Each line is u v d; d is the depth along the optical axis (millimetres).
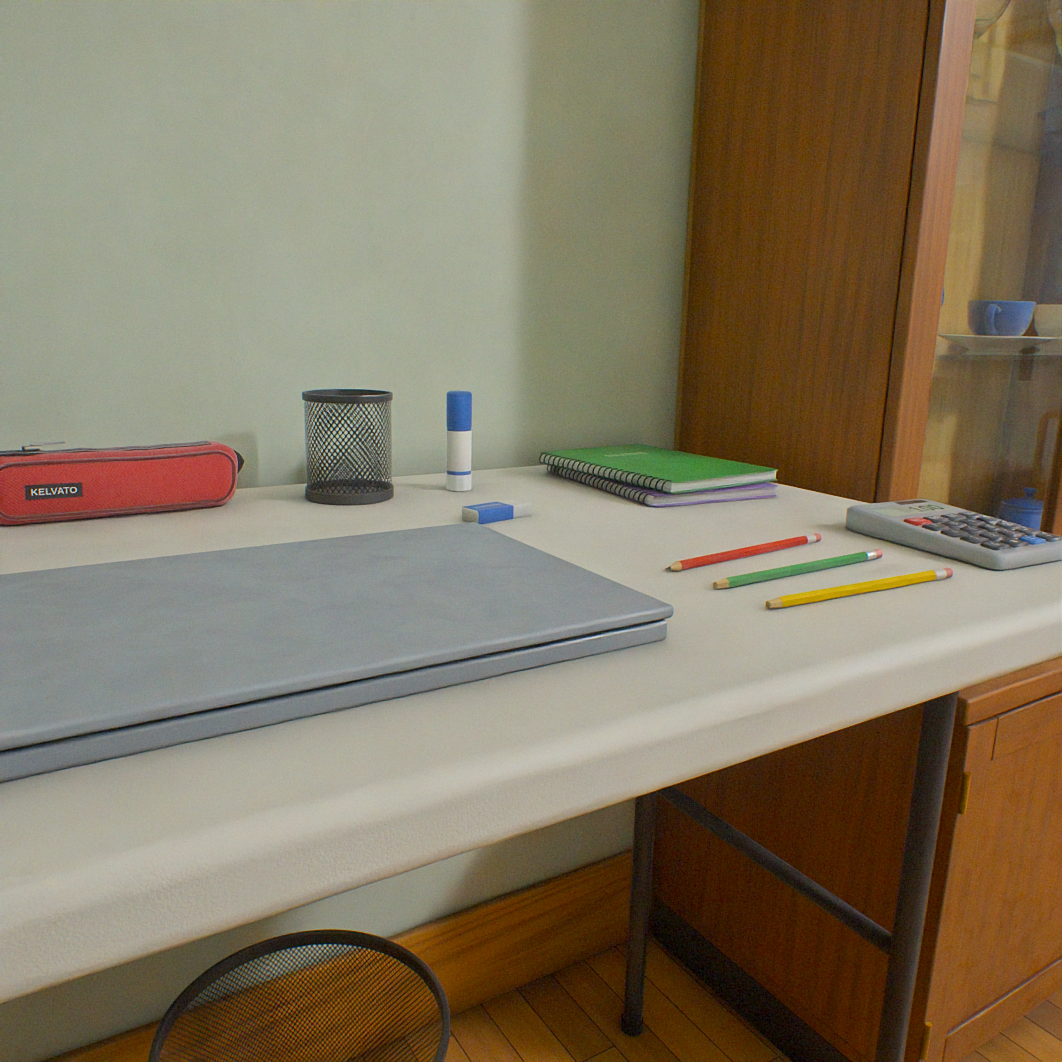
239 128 827
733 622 506
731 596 554
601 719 378
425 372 978
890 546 690
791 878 880
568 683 415
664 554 651
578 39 991
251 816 300
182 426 855
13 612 431
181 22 784
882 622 511
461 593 478
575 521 752
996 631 516
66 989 908
